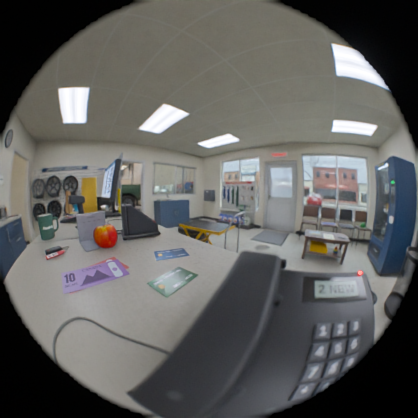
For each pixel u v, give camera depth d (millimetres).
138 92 1302
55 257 182
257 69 922
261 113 1952
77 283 140
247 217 4090
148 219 459
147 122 2279
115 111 1613
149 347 81
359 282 62
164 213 3905
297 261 1846
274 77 986
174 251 349
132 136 2859
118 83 976
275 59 677
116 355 53
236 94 1510
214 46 644
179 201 4276
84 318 80
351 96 560
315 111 1386
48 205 1607
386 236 610
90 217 339
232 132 2963
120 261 264
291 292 99
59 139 1623
